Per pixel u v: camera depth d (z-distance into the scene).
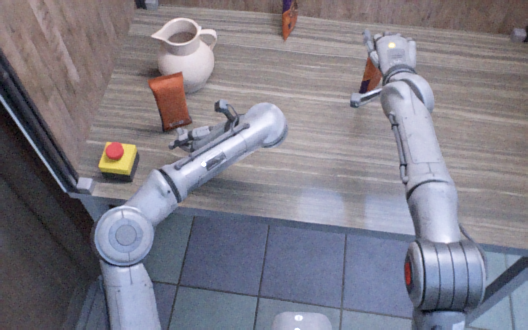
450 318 0.655
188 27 1.238
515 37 1.381
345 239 1.955
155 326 0.804
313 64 1.363
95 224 0.816
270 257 1.917
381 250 1.927
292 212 1.133
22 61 0.928
